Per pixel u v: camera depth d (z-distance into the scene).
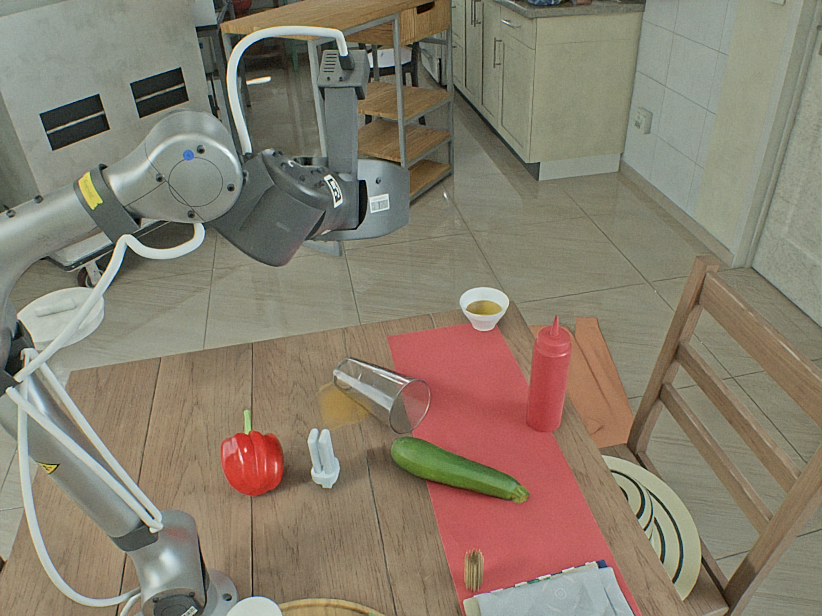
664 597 0.720
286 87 5.045
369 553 0.790
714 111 2.559
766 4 2.137
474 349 1.106
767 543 0.906
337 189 0.552
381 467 0.903
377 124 3.476
